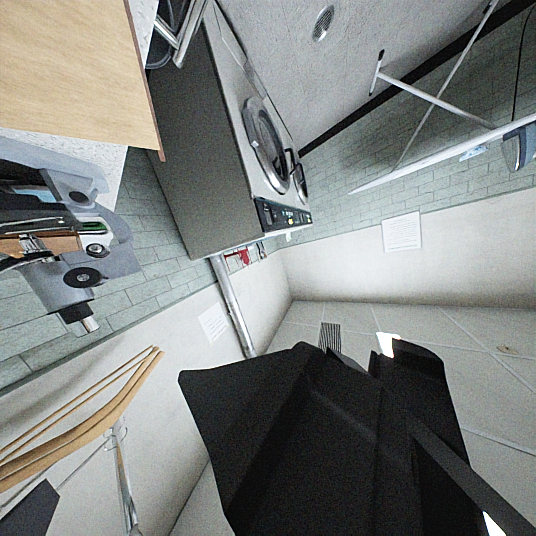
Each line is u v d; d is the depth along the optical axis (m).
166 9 0.376
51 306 0.168
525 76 0.896
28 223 0.173
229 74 0.483
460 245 1.273
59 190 0.178
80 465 0.458
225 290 1.086
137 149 0.790
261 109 0.611
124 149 0.193
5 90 0.073
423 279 1.489
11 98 0.075
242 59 0.592
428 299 1.520
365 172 1.466
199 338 0.944
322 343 1.446
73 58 0.073
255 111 0.539
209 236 0.738
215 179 0.581
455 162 1.143
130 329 0.660
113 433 0.469
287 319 2.062
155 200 0.832
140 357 0.676
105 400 0.566
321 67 0.892
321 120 1.349
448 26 0.883
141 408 0.653
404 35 0.858
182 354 0.838
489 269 1.227
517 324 1.086
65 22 0.065
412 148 1.242
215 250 0.751
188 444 0.796
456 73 1.018
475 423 0.709
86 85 0.082
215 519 0.667
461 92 1.031
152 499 0.640
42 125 0.087
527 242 1.084
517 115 0.948
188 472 0.776
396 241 1.502
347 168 1.535
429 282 1.471
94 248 0.188
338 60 0.882
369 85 1.129
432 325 1.289
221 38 0.472
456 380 0.883
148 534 0.613
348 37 0.784
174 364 0.795
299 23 0.673
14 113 0.080
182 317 0.869
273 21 0.642
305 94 1.038
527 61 0.878
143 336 0.697
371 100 1.280
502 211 1.100
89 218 0.338
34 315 0.464
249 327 1.409
